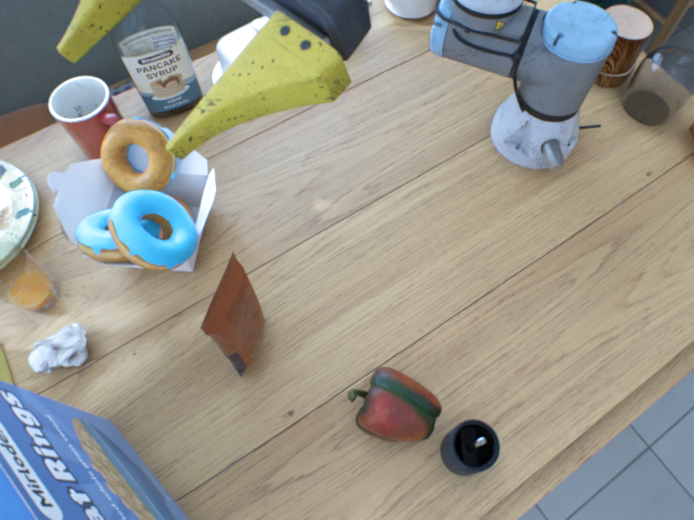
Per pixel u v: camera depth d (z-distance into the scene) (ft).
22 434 1.187
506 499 1.920
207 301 2.156
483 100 2.674
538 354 2.072
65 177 1.972
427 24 2.928
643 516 4.010
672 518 4.004
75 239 1.966
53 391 1.979
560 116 2.241
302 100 0.743
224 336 1.558
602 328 2.124
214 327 1.495
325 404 1.975
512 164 2.493
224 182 2.425
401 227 2.327
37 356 1.906
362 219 2.343
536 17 2.022
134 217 1.768
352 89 2.696
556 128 2.297
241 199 2.384
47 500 1.044
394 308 2.153
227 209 2.359
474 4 1.941
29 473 1.069
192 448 1.895
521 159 2.450
